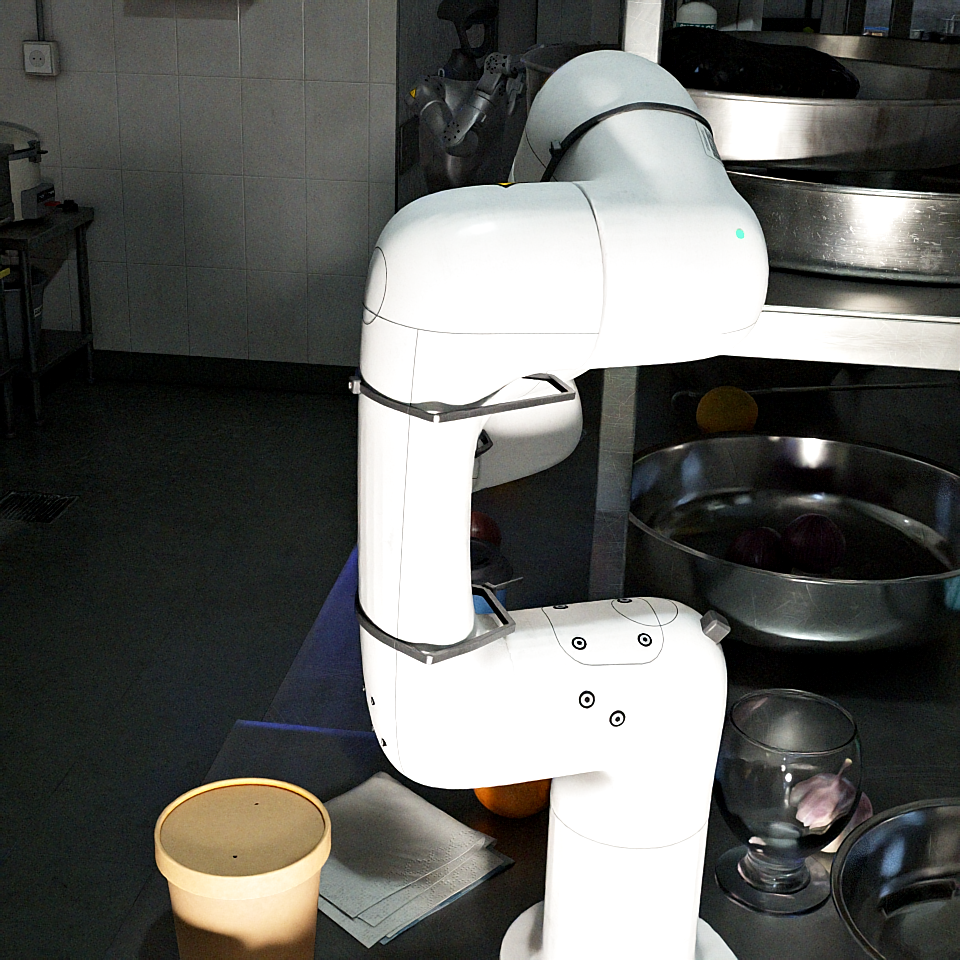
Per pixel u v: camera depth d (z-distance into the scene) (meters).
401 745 0.654
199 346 4.818
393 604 0.626
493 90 3.287
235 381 4.845
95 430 4.427
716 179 0.628
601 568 1.173
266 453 4.282
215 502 3.923
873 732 1.239
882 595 1.268
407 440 0.596
